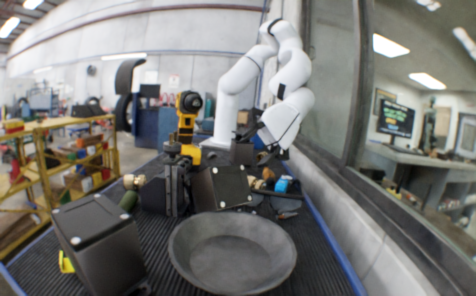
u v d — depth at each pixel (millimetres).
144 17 7007
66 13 6696
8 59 6928
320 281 185
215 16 7007
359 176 401
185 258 189
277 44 751
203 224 247
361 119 429
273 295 167
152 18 7026
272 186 483
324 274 196
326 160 655
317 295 163
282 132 440
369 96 437
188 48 7333
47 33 6912
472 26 575
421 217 196
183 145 536
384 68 3640
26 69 7407
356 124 456
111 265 105
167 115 3669
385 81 4141
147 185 289
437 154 1159
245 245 236
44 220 982
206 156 681
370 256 255
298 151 899
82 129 4090
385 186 769
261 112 443
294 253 188
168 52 7378
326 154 677
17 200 1086
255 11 6913
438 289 92
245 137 399
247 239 250
